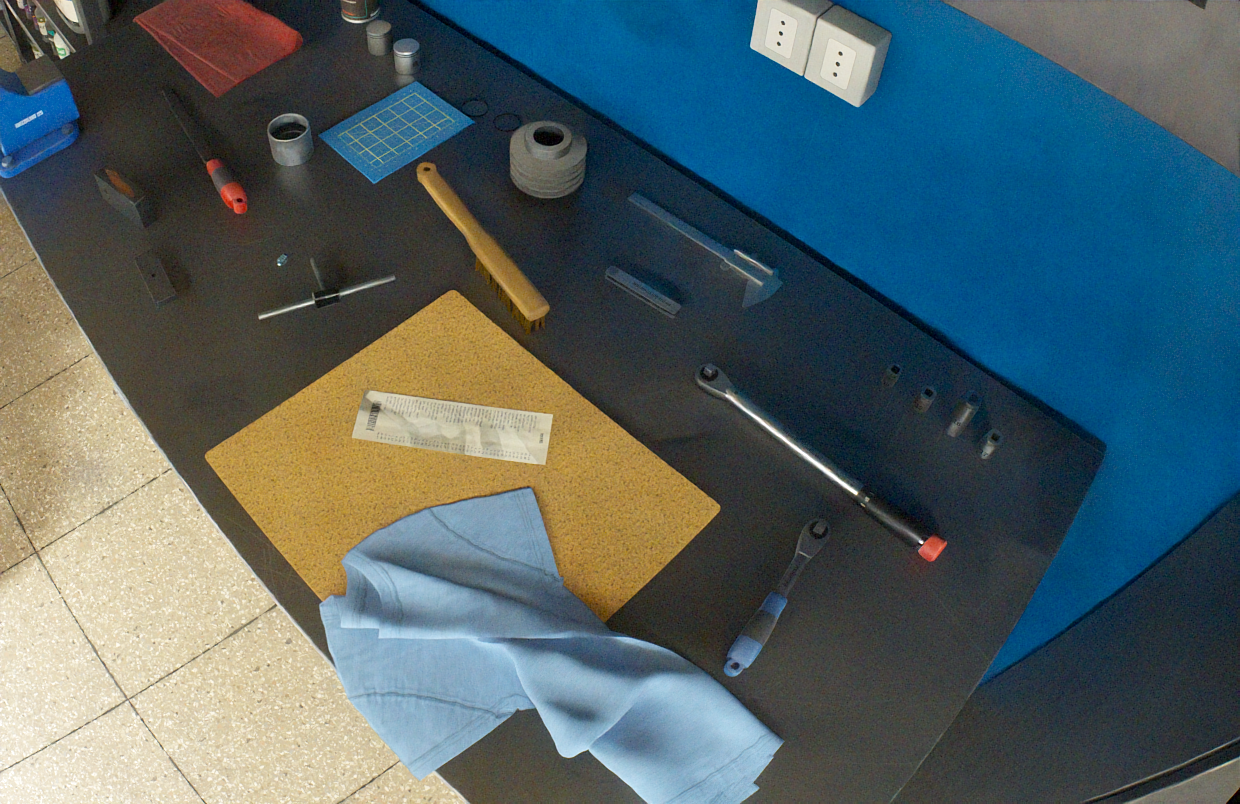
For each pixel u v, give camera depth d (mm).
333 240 1125
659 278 1072
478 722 662
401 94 1343
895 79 901
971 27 798
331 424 915
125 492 1680
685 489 849
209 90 1360
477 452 890
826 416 909
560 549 803
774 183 1114
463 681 694
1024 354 899
